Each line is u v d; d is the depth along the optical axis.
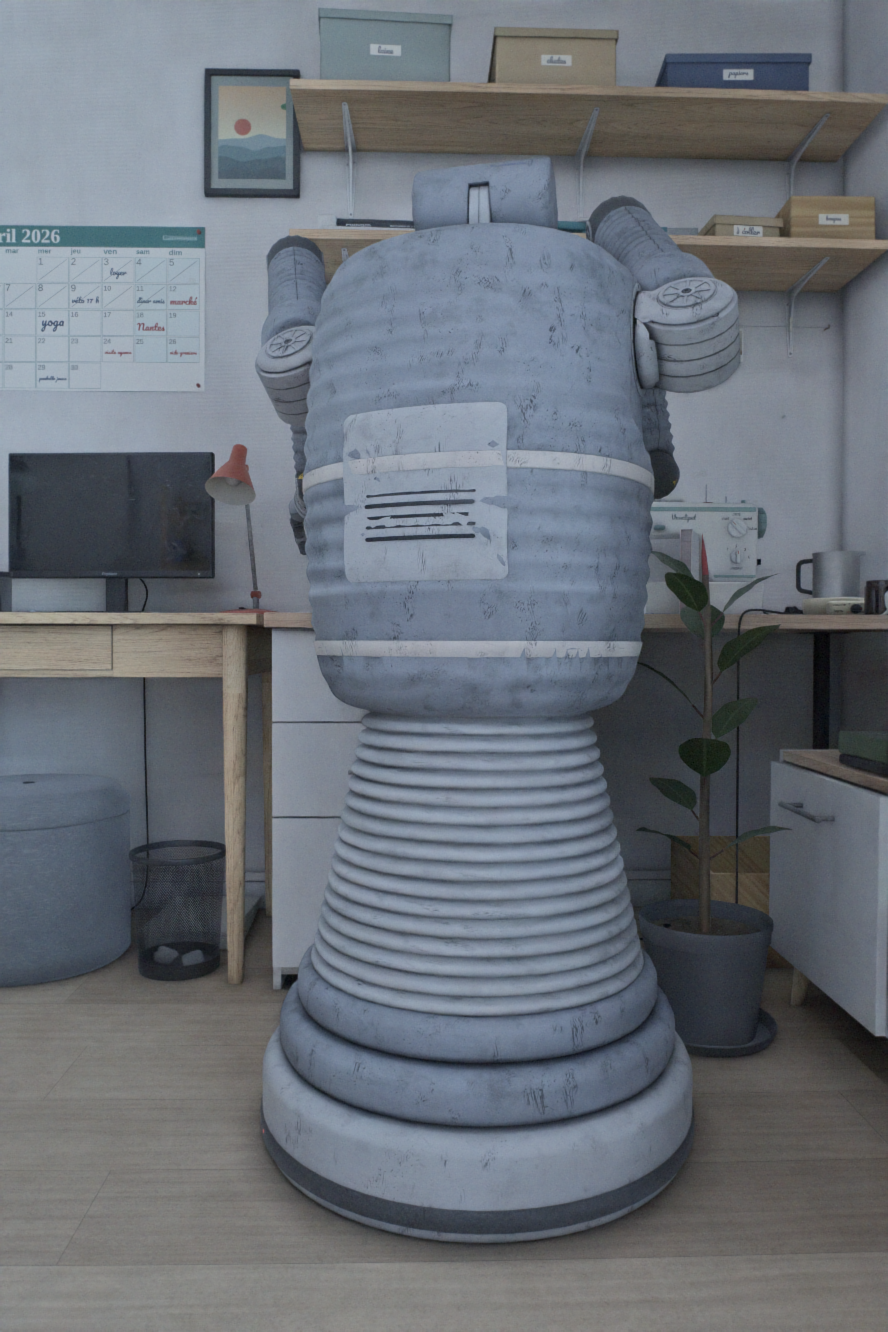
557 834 1.187
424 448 1.129
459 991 1.131
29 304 2.407
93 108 2.407
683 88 2.172
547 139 2.364
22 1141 1.293
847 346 2.449
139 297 2.415
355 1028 1.158
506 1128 1.096
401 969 1.158
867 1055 1.574
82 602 2.427
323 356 1.231
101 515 2.267
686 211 2.457
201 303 2.420
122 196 2.413
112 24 2.405
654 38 2.447
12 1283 1.002
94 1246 1.067
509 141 2.374
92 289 2.411
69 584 2.425
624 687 1.283
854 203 2.212
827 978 1.568
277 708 1.847
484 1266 1.037
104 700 2.433
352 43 2.168
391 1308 0.970
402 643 1.157
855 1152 1.271
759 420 2.472
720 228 2.215
